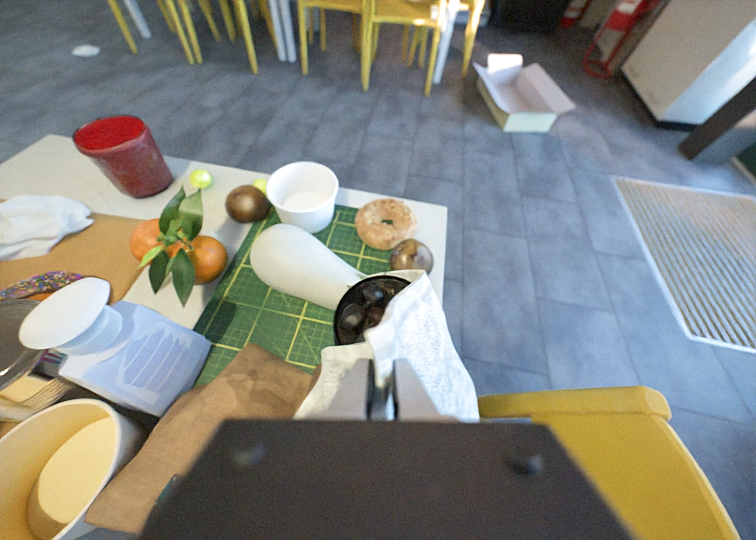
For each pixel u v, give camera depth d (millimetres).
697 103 1887
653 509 293
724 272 1353
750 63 1707
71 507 251
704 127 1801
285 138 1784
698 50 1832
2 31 2365
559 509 56
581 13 3289
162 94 2002
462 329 1131
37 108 1820
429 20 1863
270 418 80
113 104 1898
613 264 1351
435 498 58
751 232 1508
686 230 1495
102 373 218
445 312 1169
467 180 1642
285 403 287
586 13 3152
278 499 58
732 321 1213
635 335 1155
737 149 1749
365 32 1998
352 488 60
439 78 2267
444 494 59
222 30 2686
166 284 379
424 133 1889
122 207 451
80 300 195
